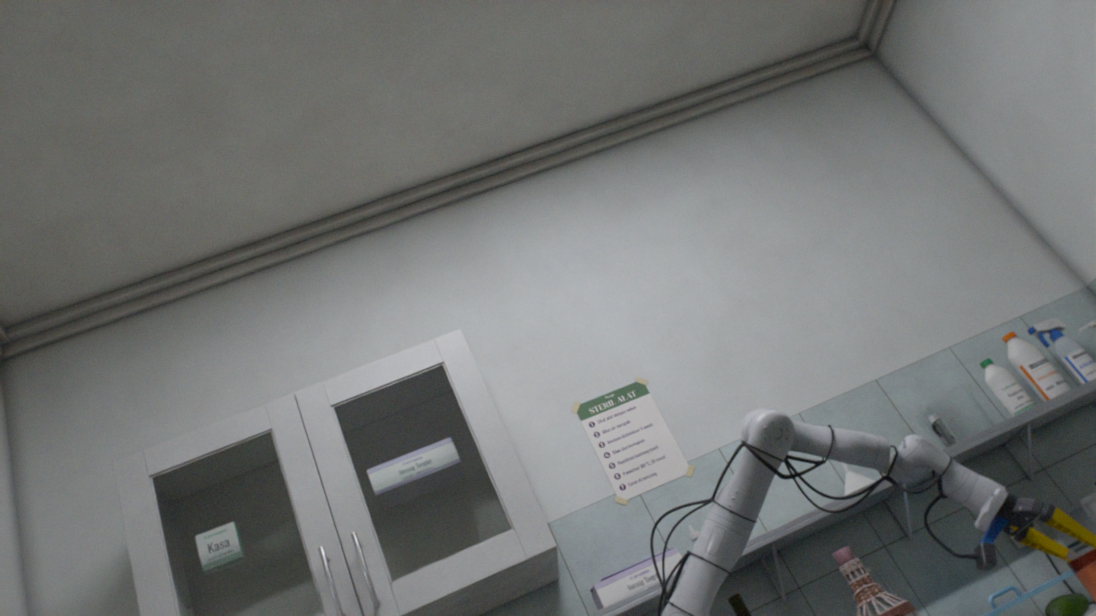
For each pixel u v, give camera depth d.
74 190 2.153
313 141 2.351
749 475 1.660
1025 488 2.193
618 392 2.351
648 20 2.511
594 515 2.175
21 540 2.166
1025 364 2.269
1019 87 2.472
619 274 2.554
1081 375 2.262
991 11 2.466
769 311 2.479
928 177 2.728
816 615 2.040
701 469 2.234
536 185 2.736
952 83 2.715
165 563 1.829
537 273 2.561
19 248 2.228
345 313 2.499
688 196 2.703
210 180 2.311
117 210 2.261
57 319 2.452
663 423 2.301
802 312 2.475
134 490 1.915
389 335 2.458
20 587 2.083
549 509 2.185
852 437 1.711
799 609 2.048
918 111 2.876
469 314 2.490
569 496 2.202
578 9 2.363
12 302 2.369
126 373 2.408
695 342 2.430
